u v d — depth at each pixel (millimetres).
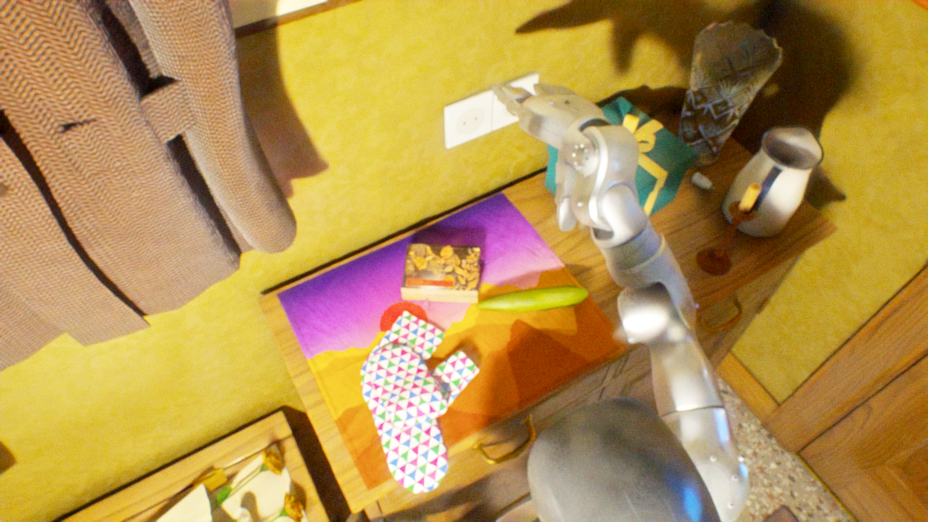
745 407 1804
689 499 385
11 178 496
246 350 1131
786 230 1101
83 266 592
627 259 628
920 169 1095
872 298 1294
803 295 1460
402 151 968
